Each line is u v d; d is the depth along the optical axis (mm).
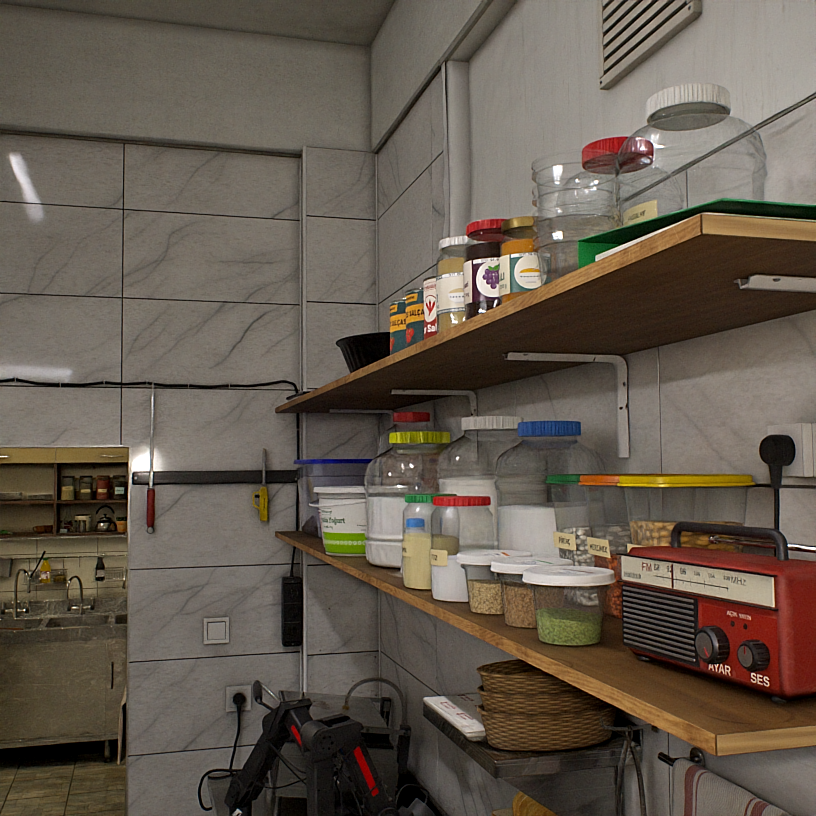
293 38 3298
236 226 3252
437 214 2640
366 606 3223
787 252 839
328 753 2017
